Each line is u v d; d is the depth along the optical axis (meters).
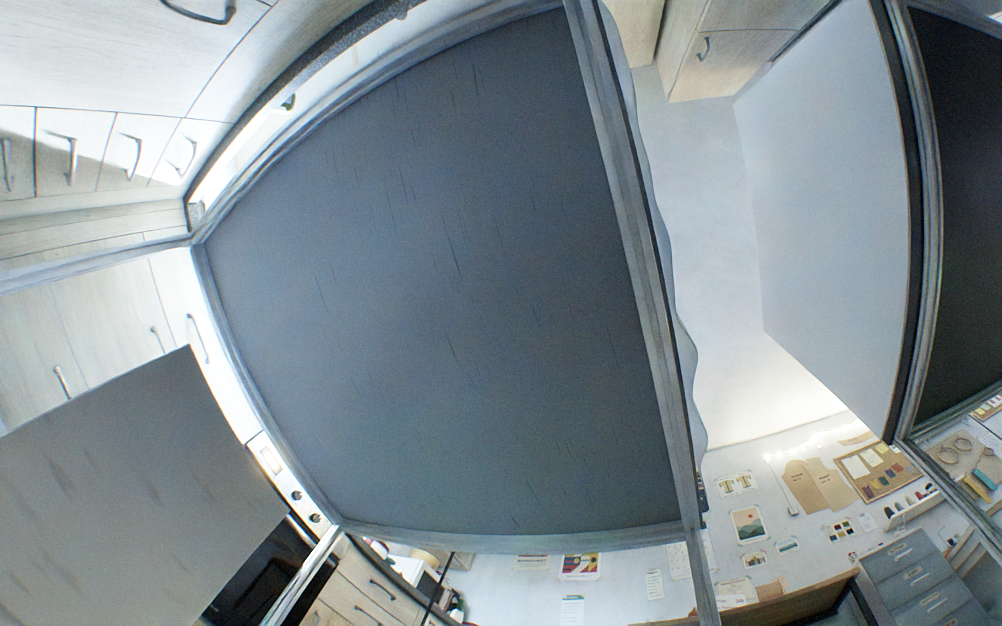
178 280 0.400
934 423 0.579
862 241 0.647
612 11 0.858
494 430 0.517
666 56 1.161
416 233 0.408
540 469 0.545
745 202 1.880
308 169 0.365
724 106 1.683
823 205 0.778
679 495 0.517
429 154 0.371
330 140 0.352
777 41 0.816
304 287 0.434
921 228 0.451
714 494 2.060
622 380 0.479
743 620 0.960
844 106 0.549
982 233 0.441
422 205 0.395
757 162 1.125
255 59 0.253
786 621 1.017
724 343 2.195
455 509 0.602
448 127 0.360
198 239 0.361
